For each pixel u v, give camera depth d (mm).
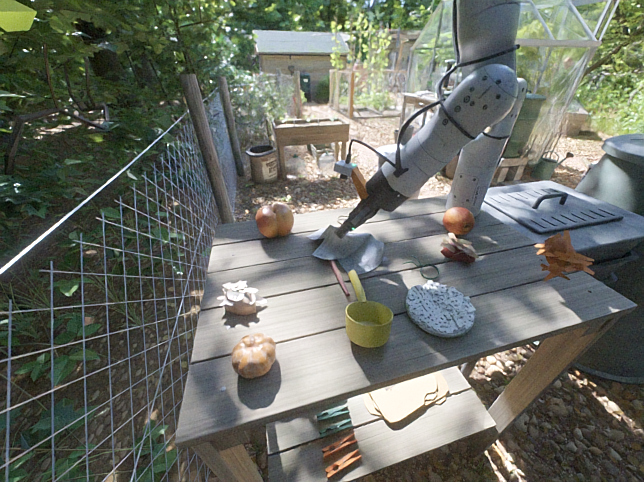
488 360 1218
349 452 735
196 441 299
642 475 873
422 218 712
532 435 965
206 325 421
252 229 662
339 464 702
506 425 757
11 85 1698
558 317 433
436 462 886
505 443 956
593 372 1139
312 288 493
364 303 415
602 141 4639
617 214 809
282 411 316
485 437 796
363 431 777
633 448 919
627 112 4755
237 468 417
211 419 309
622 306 453
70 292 1227
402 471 890
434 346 389
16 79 1650
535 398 653
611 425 995
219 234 643
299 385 342
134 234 1320
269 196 2678
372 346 359
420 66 4130
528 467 898
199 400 326
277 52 8466
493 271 530
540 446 949
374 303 413
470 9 313
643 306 983
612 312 443
